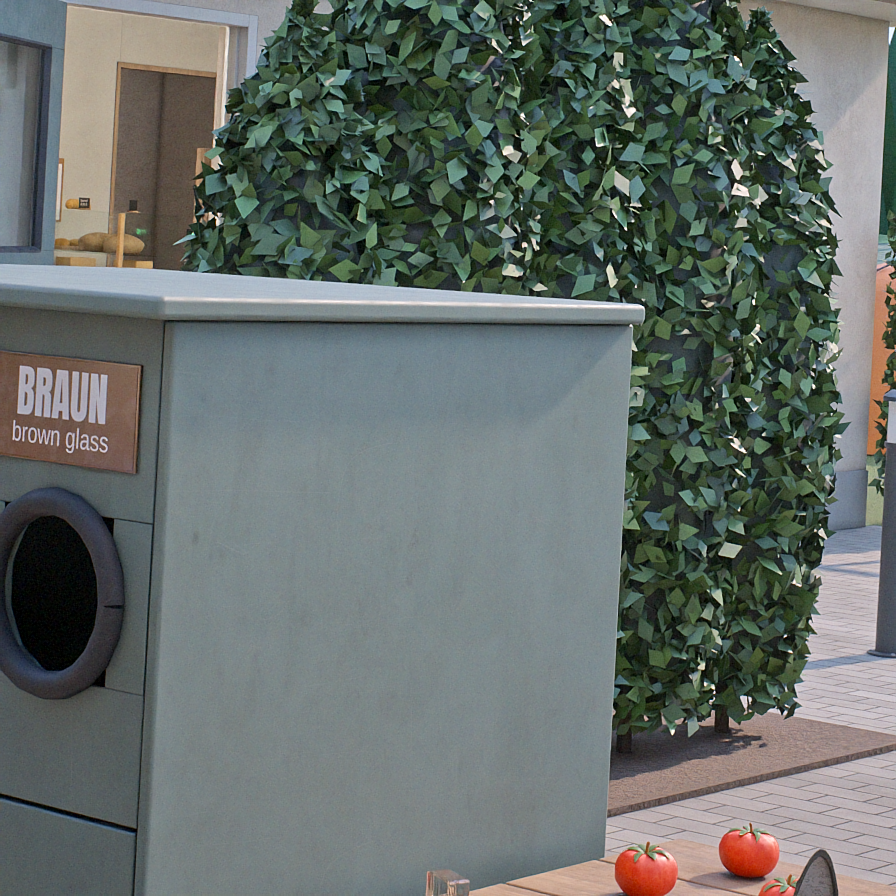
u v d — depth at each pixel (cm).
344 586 233.4
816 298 710.8
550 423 255.6
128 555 218.4
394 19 605.6
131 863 217.0
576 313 255.7
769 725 740.4
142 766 216.5
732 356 676.7
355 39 604.0
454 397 244.2
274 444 225.8
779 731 732.1
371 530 235.9
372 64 597.9
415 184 598.8
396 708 239.5
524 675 253.9
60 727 222.7
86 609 301.7
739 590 708.6
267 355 224.7
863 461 1301.9
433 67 596.5
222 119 964.3
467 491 246.2
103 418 220.4
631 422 644.6
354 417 233.6
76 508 220.6
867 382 1302.0
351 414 233.3
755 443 700.3
